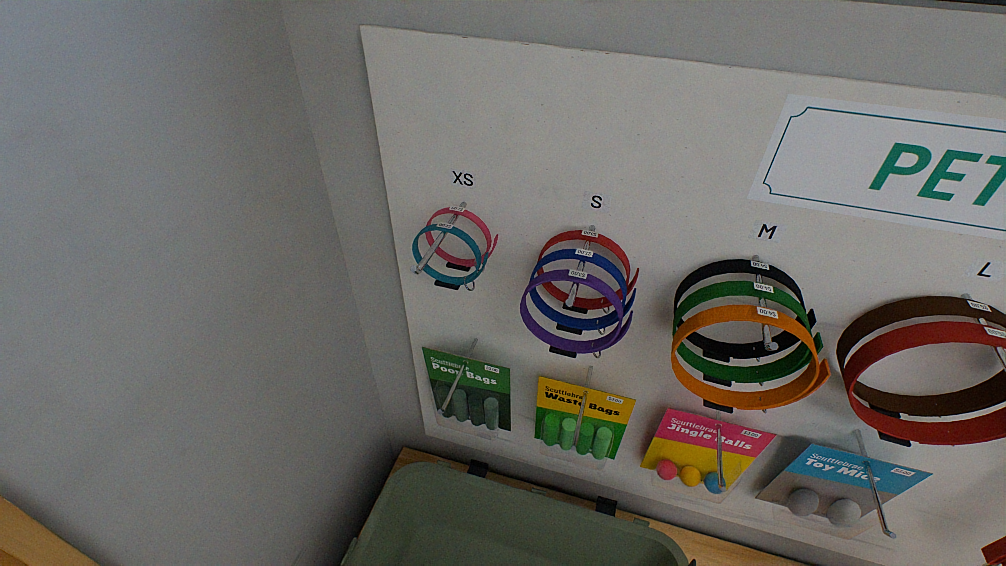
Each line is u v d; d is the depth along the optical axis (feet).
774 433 2.200
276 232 1.867
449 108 1.643
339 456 2.757
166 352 1.500
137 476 1.491
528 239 1.899
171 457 1.602
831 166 1.418
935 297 1.542
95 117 1.169
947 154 1.316
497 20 1.487
